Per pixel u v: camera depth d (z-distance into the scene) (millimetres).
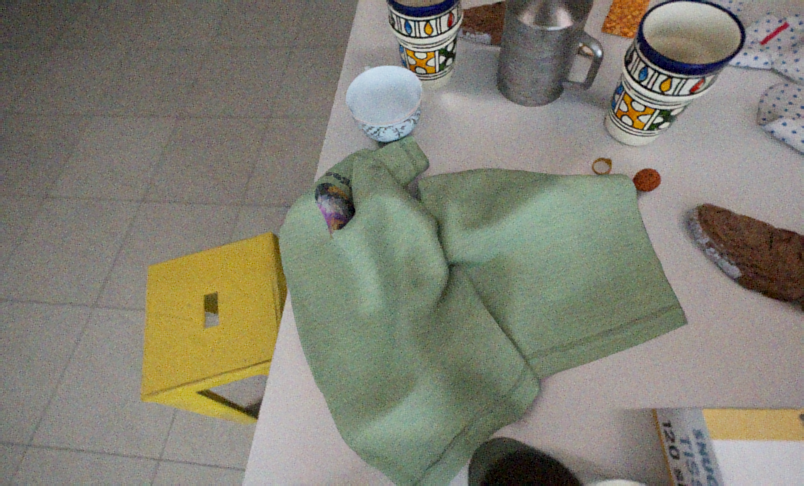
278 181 1368
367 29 535
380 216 354
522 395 298
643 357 329
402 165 414
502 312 341
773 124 397
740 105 426
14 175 1493
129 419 1076
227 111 1535
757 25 457
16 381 1152
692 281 352
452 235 349
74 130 1568
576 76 465
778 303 337
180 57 1697
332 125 468
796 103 417
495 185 396
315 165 1382
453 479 305
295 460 321
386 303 364
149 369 681
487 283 362
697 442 255
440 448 312
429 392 301
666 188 393
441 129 450
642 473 295
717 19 335
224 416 905
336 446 322
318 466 317
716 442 241
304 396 341
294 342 362
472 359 303
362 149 438
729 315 337
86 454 1049
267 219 1307
